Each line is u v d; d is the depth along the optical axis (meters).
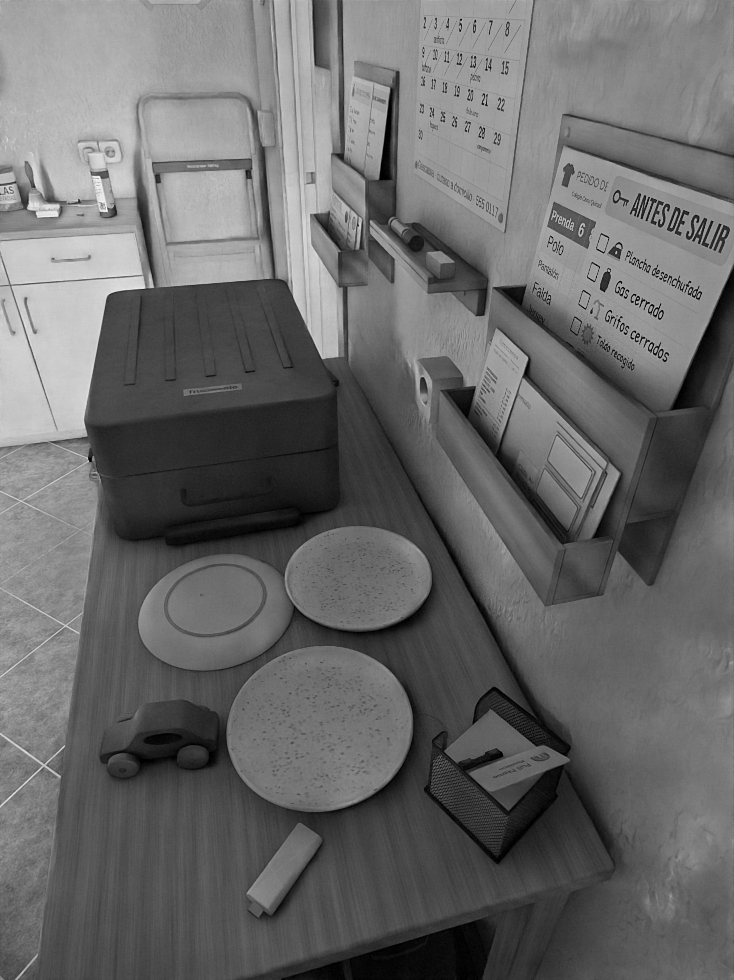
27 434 2.609
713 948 0.527
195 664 0.813
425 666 0.825
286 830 0.659
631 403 0.444
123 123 2.446
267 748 0.722
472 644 0.854
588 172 0.519
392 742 0.729
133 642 0.854
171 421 0.910
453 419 0.654
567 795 0.690
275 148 2.301
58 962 0.566
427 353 1.009
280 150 2.129
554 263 0.570
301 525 1.050
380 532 1.008
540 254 0.591
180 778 0.703
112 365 1.033
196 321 1.182
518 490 0.539
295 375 1.008
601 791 0.671
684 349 0.427
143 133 2.430
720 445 0.440
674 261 0.432
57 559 2.128
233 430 0.942
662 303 0.444
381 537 1.007
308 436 0.980
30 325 2.376
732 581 0.448
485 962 1.168
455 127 0.782
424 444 1.092
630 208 0.472
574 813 0.674
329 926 0.590
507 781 0.594
